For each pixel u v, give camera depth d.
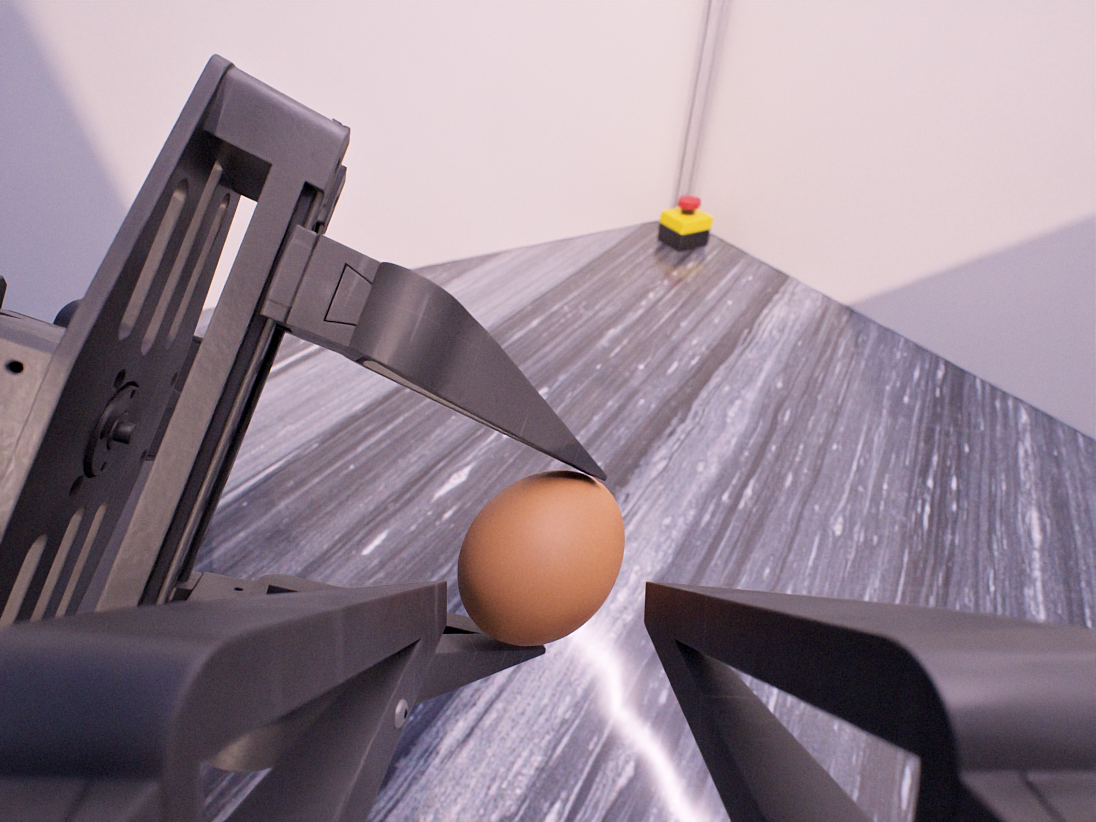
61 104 0.582
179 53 0.601
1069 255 0.561
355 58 0.678
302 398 0.625
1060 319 0.584
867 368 0.687
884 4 0.644
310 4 0.627
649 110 0.910
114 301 0.086
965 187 0.626
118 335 0.093
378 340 0.102
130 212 0.086
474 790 0.334
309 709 0.107
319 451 0.559
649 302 0.811
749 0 0.800
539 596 0.122
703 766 0.346
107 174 0.635
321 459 0.550
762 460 0.558
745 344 0.726
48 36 0.548
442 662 0.126
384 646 0.080
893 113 0.671
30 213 0.625
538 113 0.826
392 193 0.799
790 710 0.372
